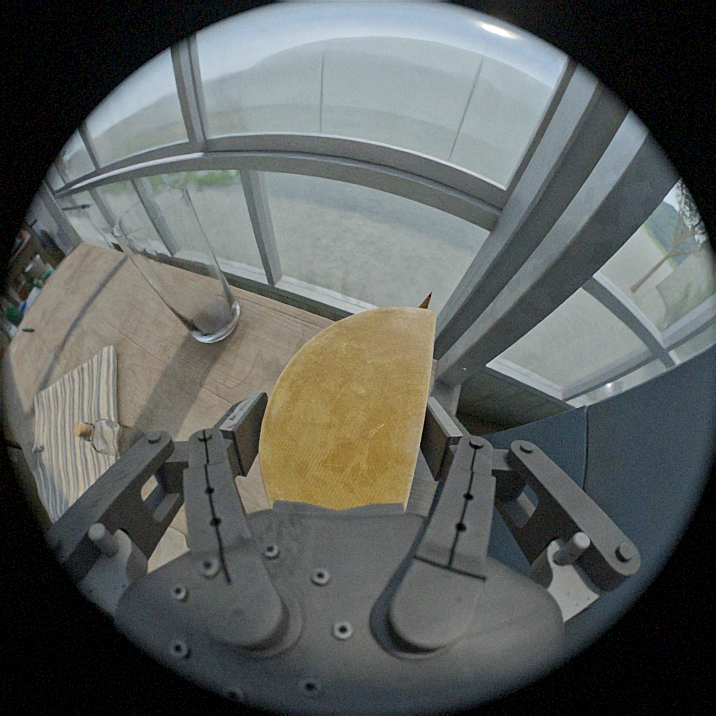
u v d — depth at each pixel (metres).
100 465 0.167
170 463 0.054
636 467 0.173
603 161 0.052
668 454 0.124
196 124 0.279
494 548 0.391
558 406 0.748
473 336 0.204
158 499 0.052
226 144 0.349
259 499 0.206
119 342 0.251
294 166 0.361
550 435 0.407
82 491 0.139
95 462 0.166
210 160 0.362
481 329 0.190
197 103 0.241
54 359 0.208
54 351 0.214
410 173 0.346
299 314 0.304
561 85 0.100
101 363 0.212
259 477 0.216
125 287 0.294
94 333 0.248
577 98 0.081
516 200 0.256
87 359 0.227
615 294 0.310
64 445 0.155
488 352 0.200
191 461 0.051
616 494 0.188
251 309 0.300
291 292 0.762
